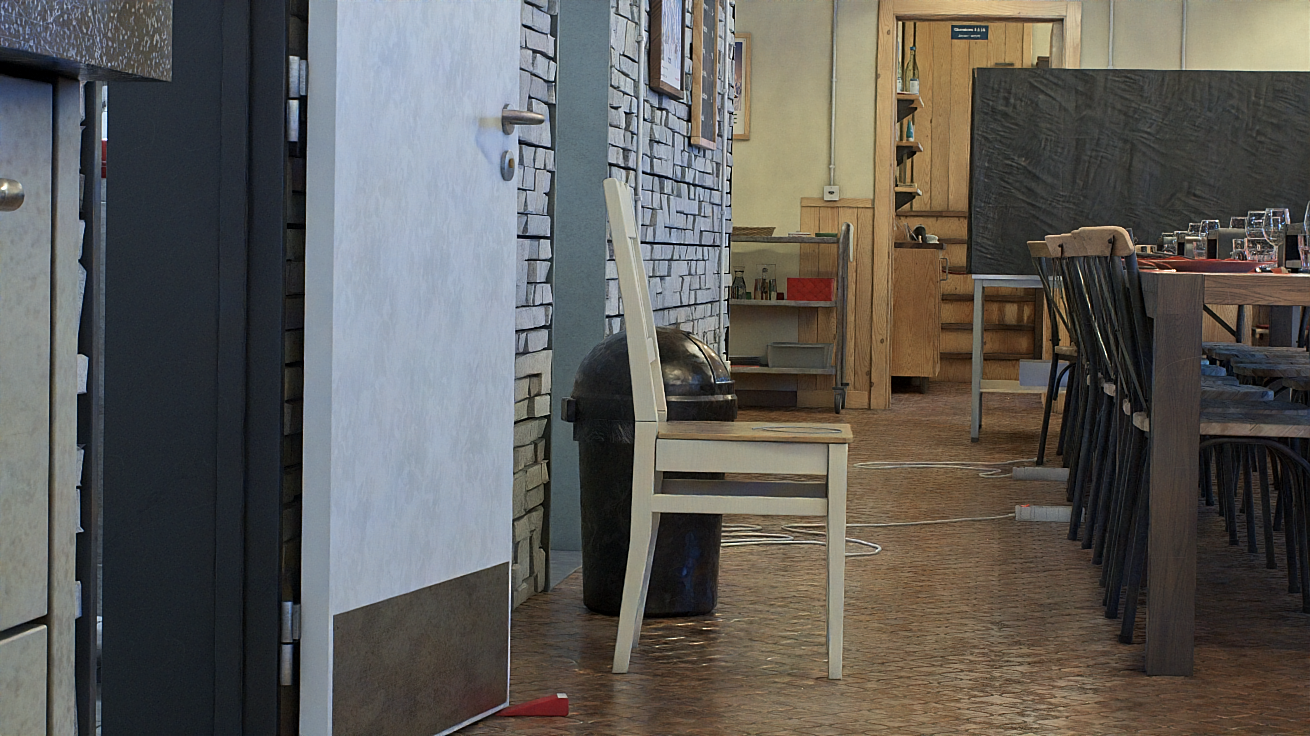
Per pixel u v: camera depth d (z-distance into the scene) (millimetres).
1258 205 12036
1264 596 6755
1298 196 12018
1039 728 4784
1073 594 6719
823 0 14725
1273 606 6549
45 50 1070
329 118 4040
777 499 5293
